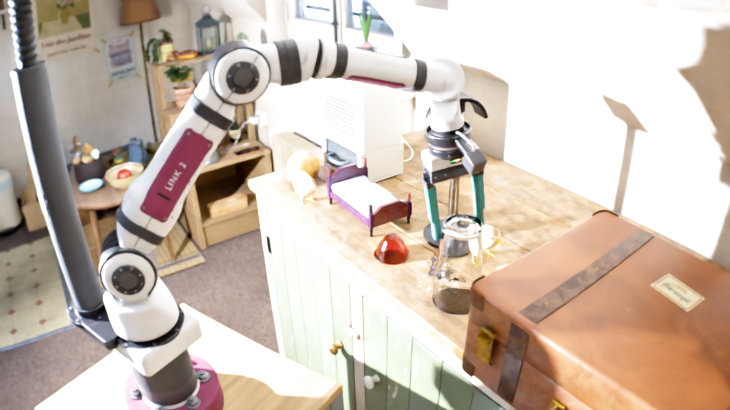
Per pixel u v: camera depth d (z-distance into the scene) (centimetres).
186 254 256.9
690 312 59.4
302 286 130.4
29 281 232.6
